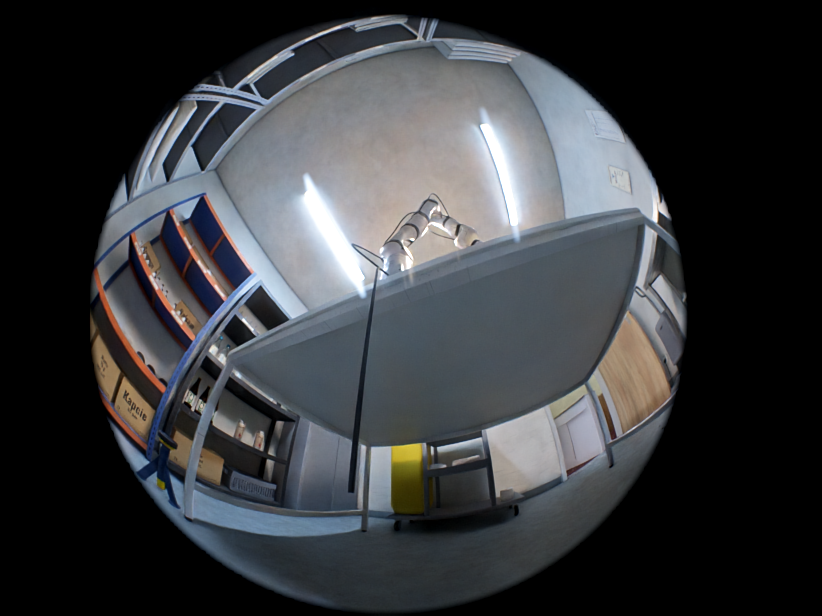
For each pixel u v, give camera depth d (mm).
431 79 724
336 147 1328
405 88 849
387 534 670
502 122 959
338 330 494
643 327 506
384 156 1415
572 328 479
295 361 598
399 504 970
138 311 433
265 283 1986
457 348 532
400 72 681
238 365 633
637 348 488
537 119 744
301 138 1206
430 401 762
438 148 1323
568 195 1226
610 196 538
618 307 394
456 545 369
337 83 763
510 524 408
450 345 523
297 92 758
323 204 1734
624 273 288
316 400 798
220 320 1260
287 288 2356
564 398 2150
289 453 1108
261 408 1365
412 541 522
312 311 471
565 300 404
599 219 222
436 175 1521
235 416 1112
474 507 777
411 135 1250
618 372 760
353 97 927
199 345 1013
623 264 269
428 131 1205
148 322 533
